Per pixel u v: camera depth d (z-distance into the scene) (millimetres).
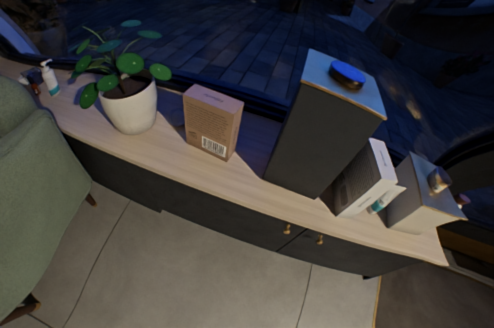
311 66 324
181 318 667
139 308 662
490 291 783
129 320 622
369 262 608
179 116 621
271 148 602
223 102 437
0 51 843
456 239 779
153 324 633
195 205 676
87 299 628
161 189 674
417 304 702
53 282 626
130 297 682
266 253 861
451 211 344
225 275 791
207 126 484
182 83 706
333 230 469
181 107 667
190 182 511
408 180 435
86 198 795
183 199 672
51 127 479
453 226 714
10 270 410
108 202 910
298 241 632
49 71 577
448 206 353
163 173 526
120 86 528
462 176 508
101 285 684
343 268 725
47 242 524
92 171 842
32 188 439
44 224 505
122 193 905
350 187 448
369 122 293
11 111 369
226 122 445
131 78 554
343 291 768
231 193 503
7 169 348
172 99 688
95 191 932
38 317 550
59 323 548
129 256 783
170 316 665
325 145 368
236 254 847
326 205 509
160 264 785
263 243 750
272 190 520
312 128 352
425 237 463
